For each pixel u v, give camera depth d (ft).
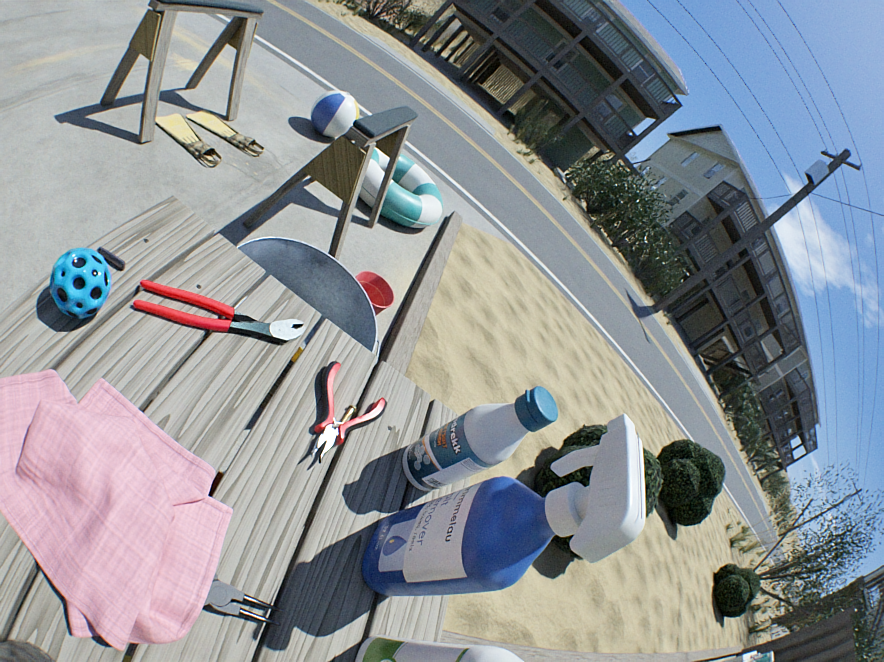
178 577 0.609
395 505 1.235
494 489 0.831
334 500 1.097
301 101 8.541
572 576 5.286
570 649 4.235
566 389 9.013
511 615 4.089
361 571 1.001
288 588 0.828
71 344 0.731
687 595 7.794
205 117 5.477
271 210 5.480
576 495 0.668
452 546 0.760
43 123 2.769
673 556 8.411
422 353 6.057
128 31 5.033
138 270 1.008
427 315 6.747
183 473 0.809
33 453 0.473
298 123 7.703
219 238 1.338
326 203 6.605
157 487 0.678
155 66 3.413
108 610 0.411
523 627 4.061
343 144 3.971
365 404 1.412
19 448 0.486
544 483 5.575
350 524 1.081
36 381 0.597
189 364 1.004
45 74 2.893
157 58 3.343
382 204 6.962
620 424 0.729
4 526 0.360
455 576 0.719
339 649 0.790
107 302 0.875
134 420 0.786
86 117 3.457
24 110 2.484
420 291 6.475
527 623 4.144
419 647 0.694
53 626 0.326
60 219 2.739
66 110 3.166
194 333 1.069
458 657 0.589
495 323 8.340
